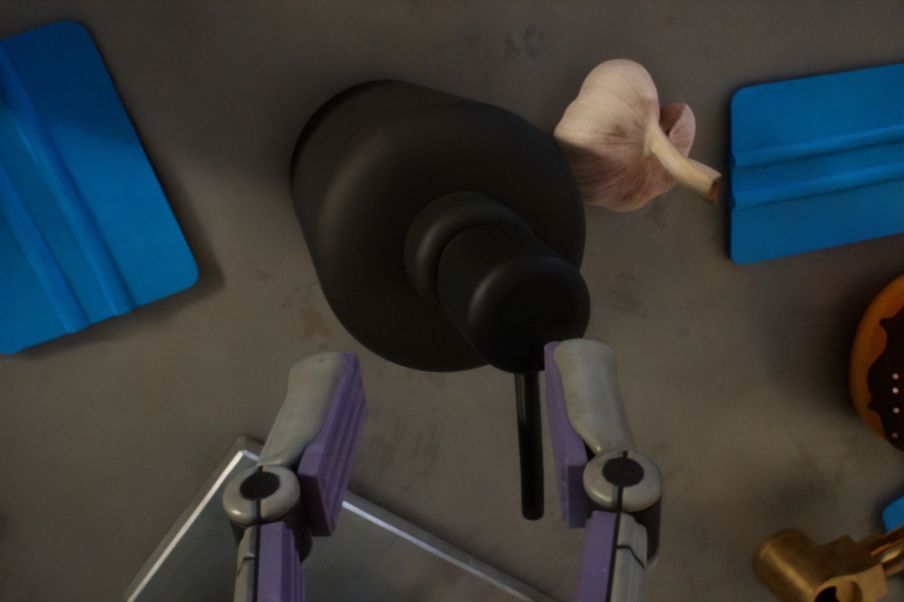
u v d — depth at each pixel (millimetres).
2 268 285
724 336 379
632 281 357
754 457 407
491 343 158
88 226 286
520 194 208
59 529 325
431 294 193
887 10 348
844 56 350
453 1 301
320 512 133
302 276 318
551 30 313
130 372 313
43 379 305
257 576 111
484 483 370
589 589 104
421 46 303
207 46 284
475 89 313
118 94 282
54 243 287
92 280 294
